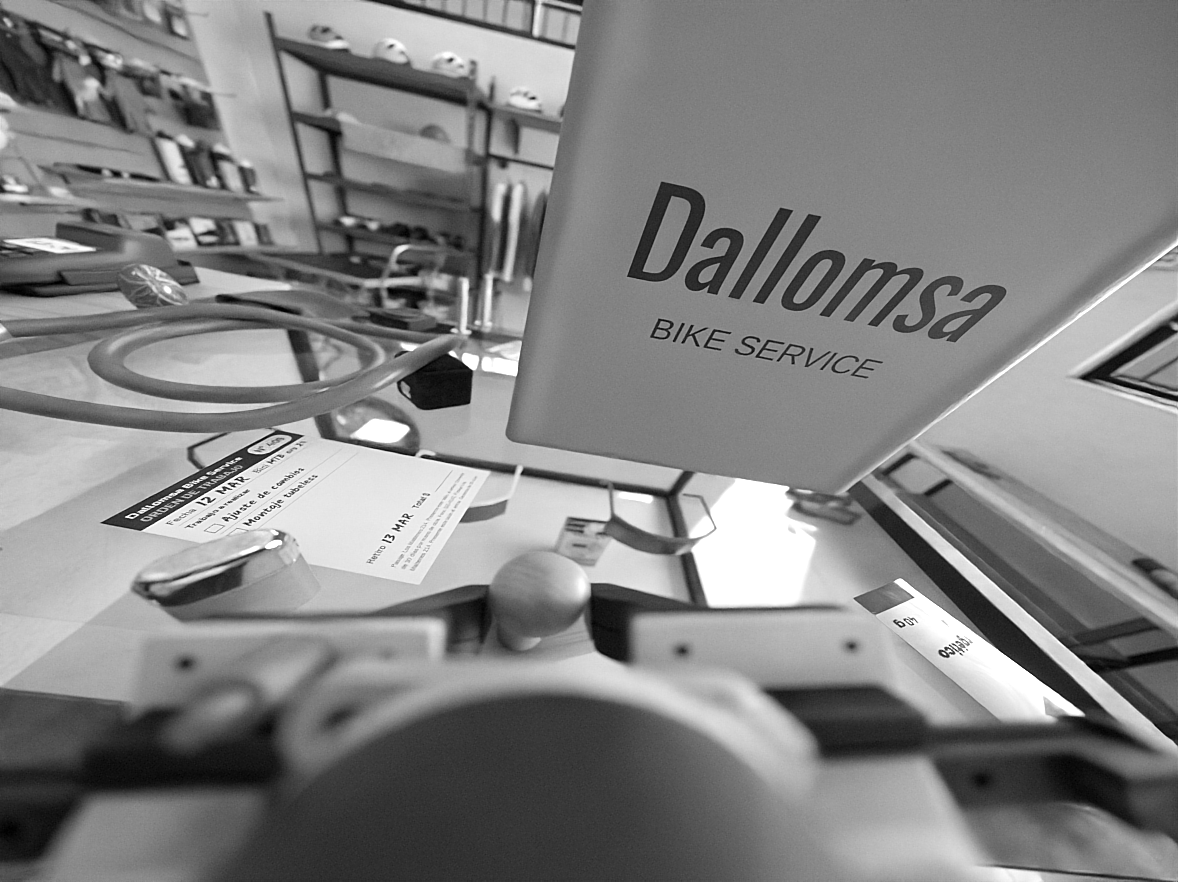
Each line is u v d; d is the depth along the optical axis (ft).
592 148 0.511
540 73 6.418
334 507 0.648
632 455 0.948
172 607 0.361
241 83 6.568
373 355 1.172
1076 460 4.552
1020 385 5.323
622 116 0.487
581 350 0.742
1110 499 4.199
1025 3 0.398
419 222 8.247
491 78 6.500
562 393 0.824
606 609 0.351
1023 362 5.366
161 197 5.873
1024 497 4.449
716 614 0.212
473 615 0.347
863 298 0.631
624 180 0.536
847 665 0.199
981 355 0.690
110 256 1.316
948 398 0.759
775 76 0.451
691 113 0.480
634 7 0.419
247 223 6.610
